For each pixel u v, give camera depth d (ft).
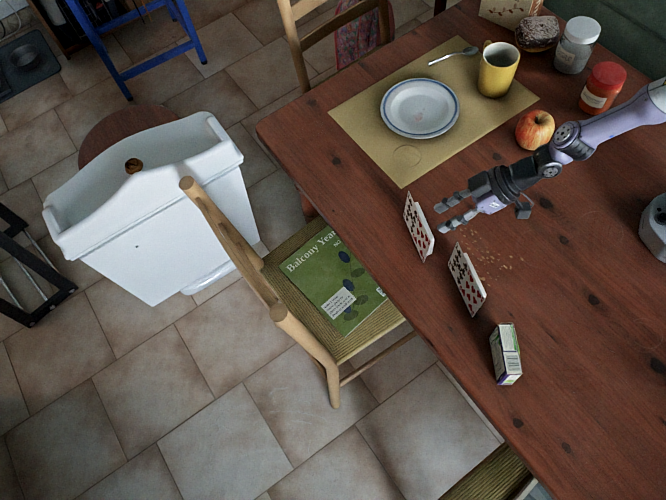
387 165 3.615
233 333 5.793
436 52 4.070
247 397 5.444
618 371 2.824
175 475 5.162
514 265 3.176
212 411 5.416
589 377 2.826
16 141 7.545
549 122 3.380
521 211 3.003
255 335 5.754
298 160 3.731
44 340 6.007
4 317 6.205
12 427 5.568
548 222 3.287
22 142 7.522
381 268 3.263
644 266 3.084
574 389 2.805
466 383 2.882
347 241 3.385
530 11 3.875
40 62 8.288
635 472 2.590
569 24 3.593
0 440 5.515
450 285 3.160
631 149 3.473
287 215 6.444
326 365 3.866
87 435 5.440
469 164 3.556
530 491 3.422
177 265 4.205
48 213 3.395
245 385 5.507
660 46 3.792
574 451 2.665
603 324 2.951
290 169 3.702
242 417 5.354
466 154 3.598
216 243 4.287
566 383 2.824
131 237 3.639
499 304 3.071
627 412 2.723
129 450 5.323
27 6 8.624
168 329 5.903
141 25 8.463
